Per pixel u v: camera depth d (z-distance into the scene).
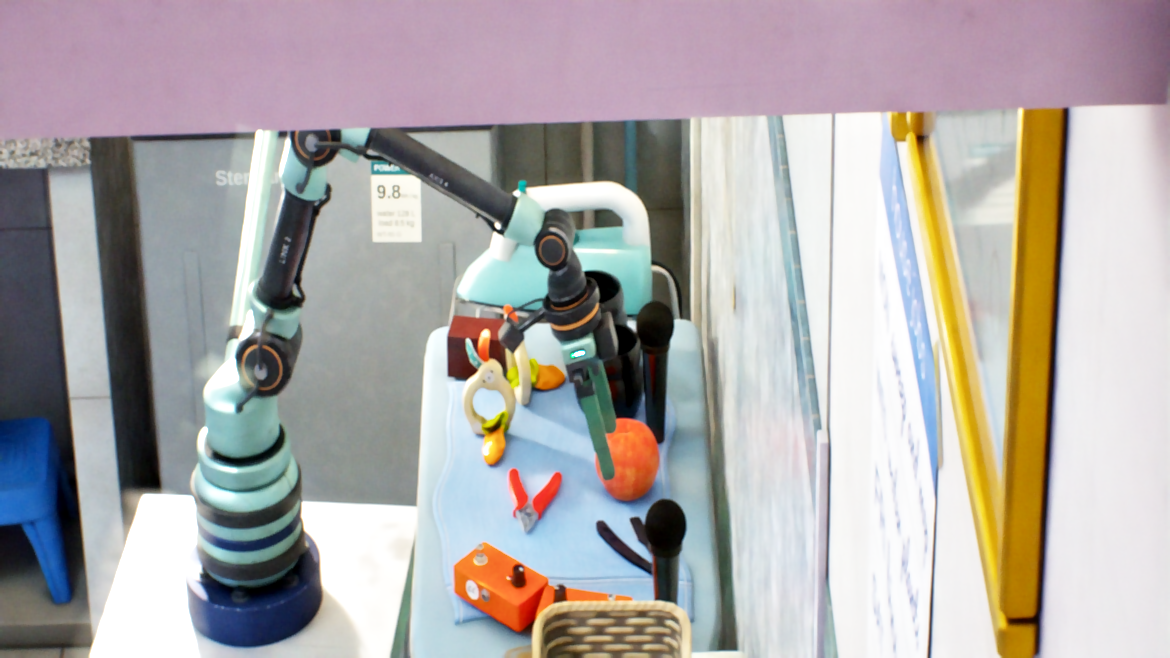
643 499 3.838
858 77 0.955
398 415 4.757
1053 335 1.214
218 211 4.610
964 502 1.519
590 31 0.947
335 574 3.872
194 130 0.958
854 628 2.158
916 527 1.730
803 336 2.485
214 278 4.655
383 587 3.849
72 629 5.120
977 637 1.477
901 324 1.786
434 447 3.943
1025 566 1.255
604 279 4.091
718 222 3.919
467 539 3.779
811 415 2.397
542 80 0.953
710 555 3.749
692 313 4.531
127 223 5.140
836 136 2.231
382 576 3.867
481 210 3.561
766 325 2.944
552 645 3.134
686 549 3.759
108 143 4.948
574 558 3.746
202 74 0.950
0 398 5.482
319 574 3.806
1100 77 0.956
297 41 0.946
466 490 3.861
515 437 3.953
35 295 5.400
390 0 0.941
